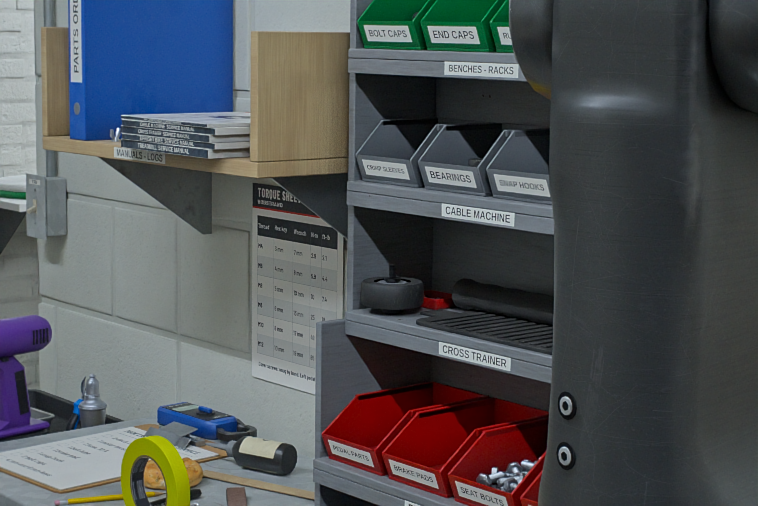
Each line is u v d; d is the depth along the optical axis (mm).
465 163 1971
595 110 374
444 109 2093
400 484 1931
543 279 1982
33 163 4947
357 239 2045
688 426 377
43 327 2634
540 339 1845
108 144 2246
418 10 2048
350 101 2021
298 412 2412
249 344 2500
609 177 373
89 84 2293
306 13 2319
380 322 1993
